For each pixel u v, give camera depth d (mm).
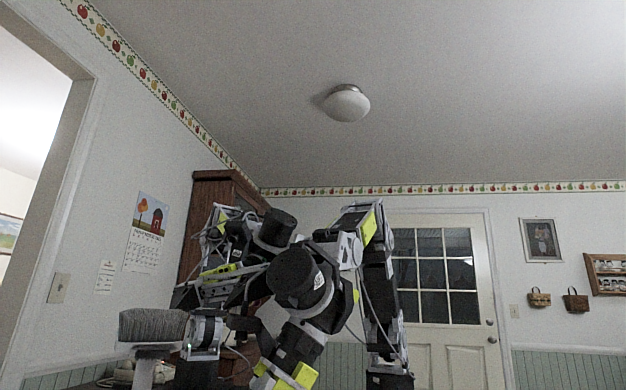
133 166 1693
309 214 3409
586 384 2562
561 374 2609
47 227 1233
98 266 1462
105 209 1507
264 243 579
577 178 3066
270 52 1700
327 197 3440
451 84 1881
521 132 2338
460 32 1527
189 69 1842
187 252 2091
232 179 2244
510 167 2898
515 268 2924
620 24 1447
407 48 1637
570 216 2995
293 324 419
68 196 1309
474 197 3196
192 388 746
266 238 581
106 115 1521
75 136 1365
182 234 2125
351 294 441
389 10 1431
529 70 1743
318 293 392
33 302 1167
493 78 1816
